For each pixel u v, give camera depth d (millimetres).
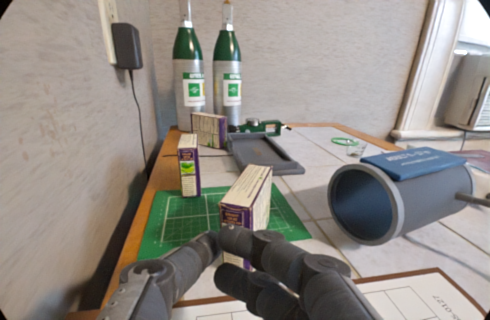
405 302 176
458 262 220
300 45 807
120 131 367
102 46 309
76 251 217
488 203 209
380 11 817
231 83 610
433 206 218
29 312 149
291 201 319
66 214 205
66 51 219
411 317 165
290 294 102
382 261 220
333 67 864
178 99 606
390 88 950
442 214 235
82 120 245
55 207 190
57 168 196
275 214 285
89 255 242
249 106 856
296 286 87
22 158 156
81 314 161
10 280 136
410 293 183
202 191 332
